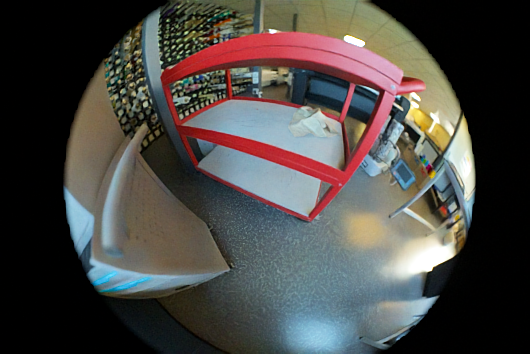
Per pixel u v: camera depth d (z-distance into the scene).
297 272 0.585
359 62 0.099
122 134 0.125
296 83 1.442
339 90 1.398
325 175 0.348
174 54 0.790
